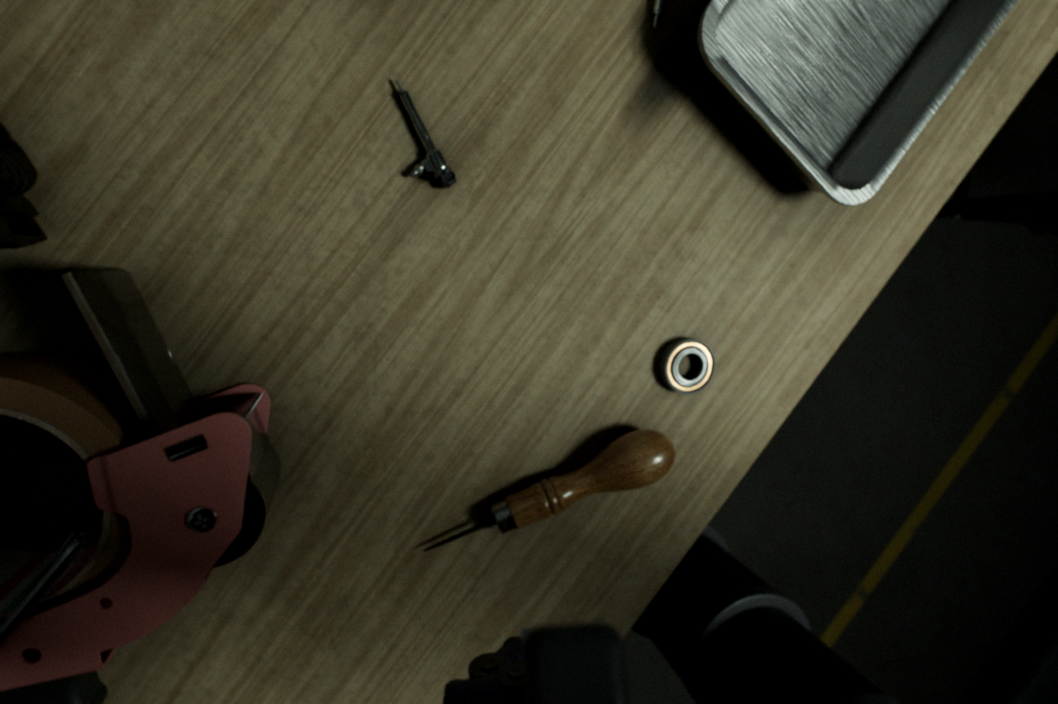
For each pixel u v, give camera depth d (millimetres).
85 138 248
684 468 354
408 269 292
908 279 1490
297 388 288
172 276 266
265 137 266
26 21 236
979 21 326
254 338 279
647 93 308
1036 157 1530
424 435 309
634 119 309
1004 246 1553
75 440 218
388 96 276
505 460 323
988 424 1648
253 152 266
